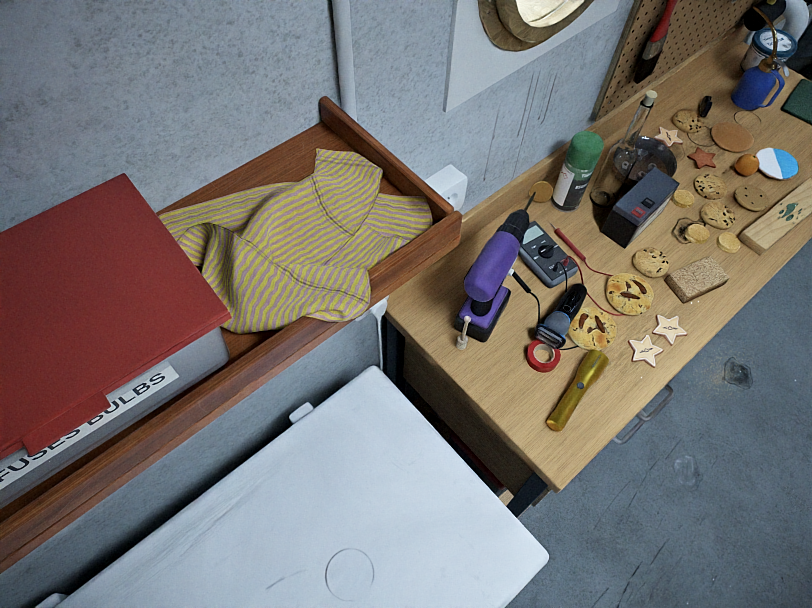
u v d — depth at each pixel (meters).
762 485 1.911
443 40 0.778
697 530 1.833
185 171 0.633
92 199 0.519
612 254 1.250
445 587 0.968
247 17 0.558
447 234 0.612
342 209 0.642
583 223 1.290
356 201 0.651
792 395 2.076
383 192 0.665
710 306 1.191
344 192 0.656
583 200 1.324
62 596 0.983
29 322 0.456
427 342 1.130
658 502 1.873
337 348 1.224
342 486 1.046
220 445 1.158
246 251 0.550
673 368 1.118
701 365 2.124
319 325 0.555
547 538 1.807
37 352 0.443
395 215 0.646
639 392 1.091
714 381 2.094
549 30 0.878
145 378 0.475
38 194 0.536
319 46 0.642
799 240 1.285
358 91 0.733
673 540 1.816
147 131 0.568
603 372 1.109
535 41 0.907
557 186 1.269
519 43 0.881
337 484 1.047
